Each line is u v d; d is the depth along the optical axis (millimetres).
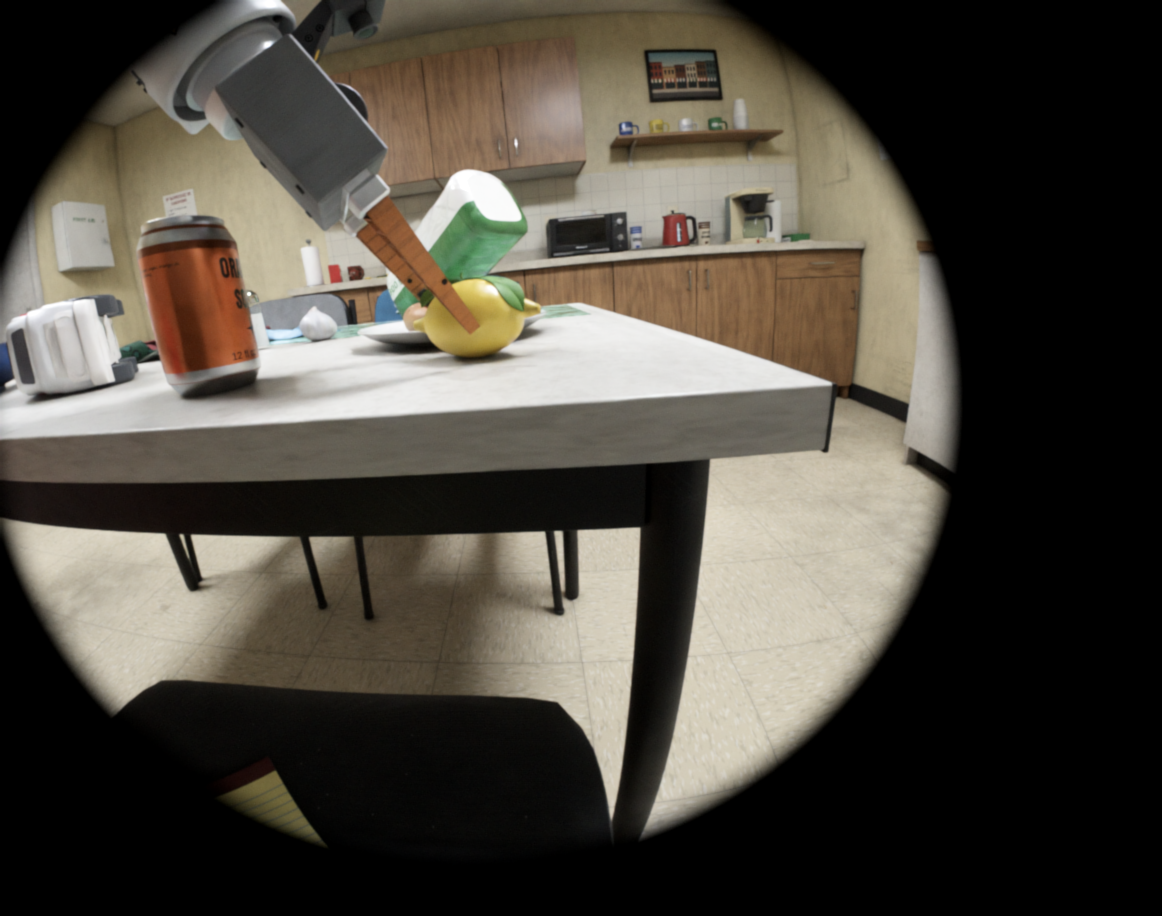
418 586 1135
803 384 163
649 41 2260
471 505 238
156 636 981
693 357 235
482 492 235
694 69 2270
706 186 2472
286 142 193
